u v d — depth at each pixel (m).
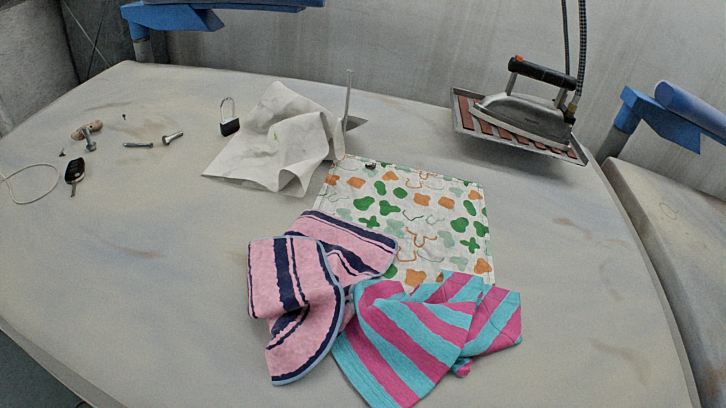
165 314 0.306
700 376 0.278
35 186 0.414
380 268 0.385
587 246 0.449
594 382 0.274
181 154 0.523
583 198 0.548
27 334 0.236
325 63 1.078
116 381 0.231
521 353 0.310
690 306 0.358
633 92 0.641
